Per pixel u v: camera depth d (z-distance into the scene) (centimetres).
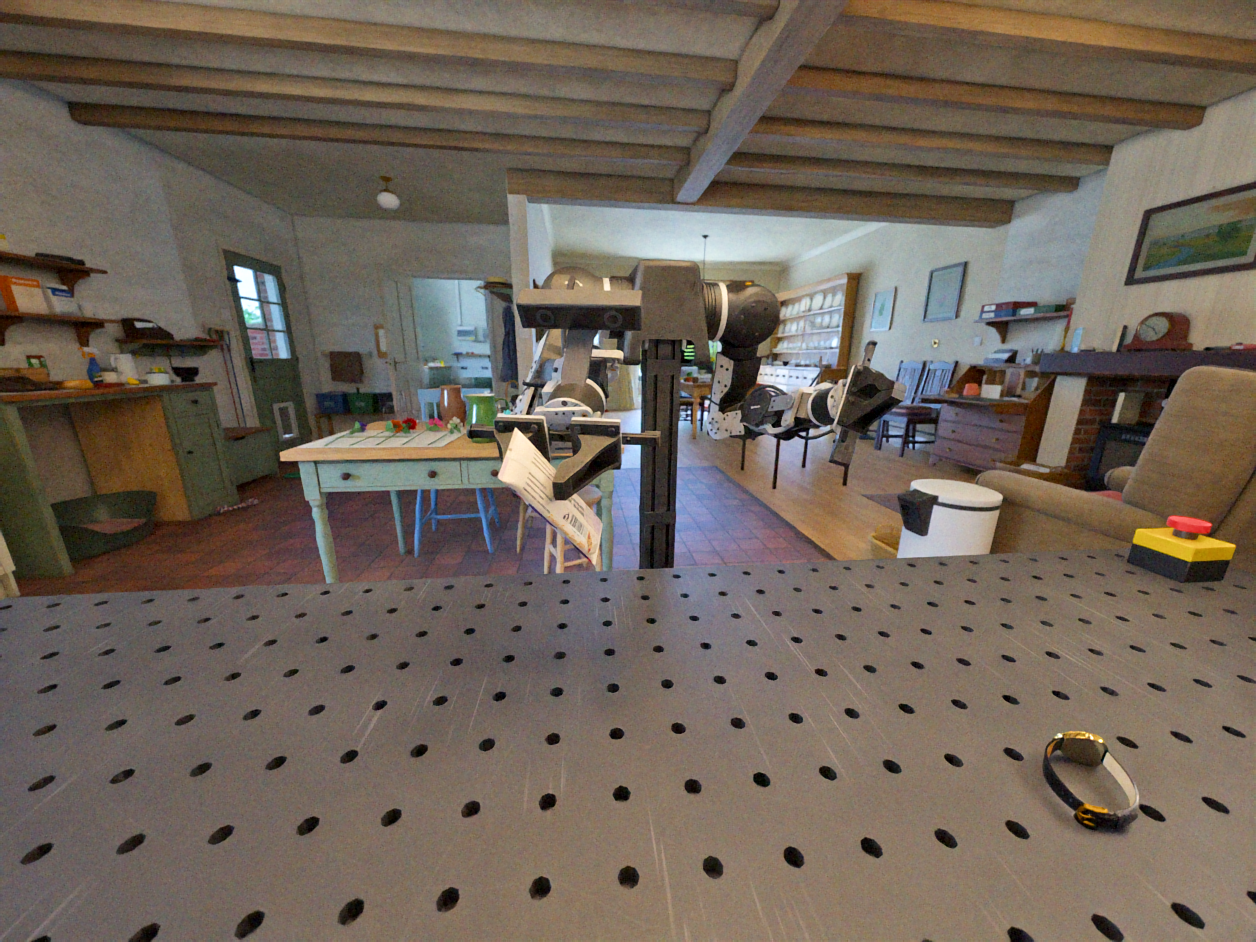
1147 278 302.3
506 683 41.6
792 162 346.6
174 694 39.9
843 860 27.2
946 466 478.2
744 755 34.3
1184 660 45.8
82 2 196.5
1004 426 398.3
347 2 199.7
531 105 270.1
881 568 66.3
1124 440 317.8
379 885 25.6
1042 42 207.5
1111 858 27.4
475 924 23.9
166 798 30.5
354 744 34.9
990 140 311.7
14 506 212.6
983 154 317.9
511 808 30.1
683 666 44.2
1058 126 298.5
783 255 842.4
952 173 364.8
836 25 198.2
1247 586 61.2
